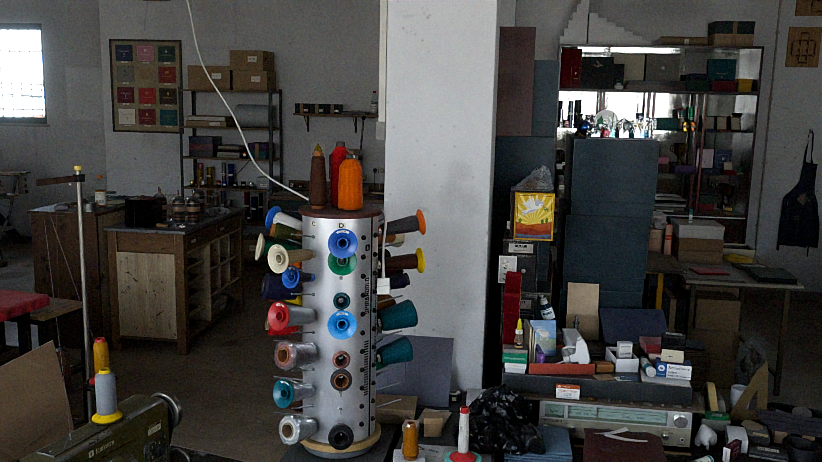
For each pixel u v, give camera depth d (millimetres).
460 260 2595
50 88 8862
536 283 2652
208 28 8072
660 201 7132
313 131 8092
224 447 4006
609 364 2489
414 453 2107
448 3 2462
